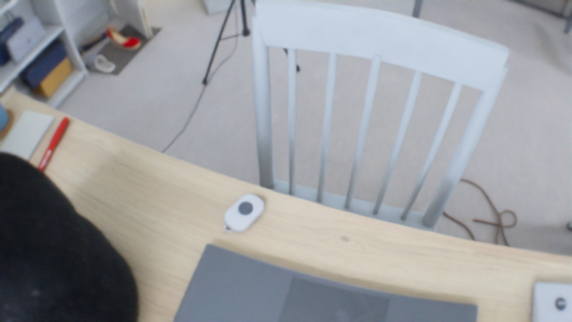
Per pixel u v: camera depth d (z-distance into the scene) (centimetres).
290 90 58.4
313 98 160.9
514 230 114.4
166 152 137.2
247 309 31.1
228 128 147.3
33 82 138.3
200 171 44.4
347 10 46.7
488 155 139.8
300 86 166.4
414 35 46.3
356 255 37.2
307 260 36.8
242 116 152.2
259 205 40.3
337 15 47.3
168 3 226.8
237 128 147.4
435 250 37.4
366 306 31.7
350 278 35.3
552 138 147.1
